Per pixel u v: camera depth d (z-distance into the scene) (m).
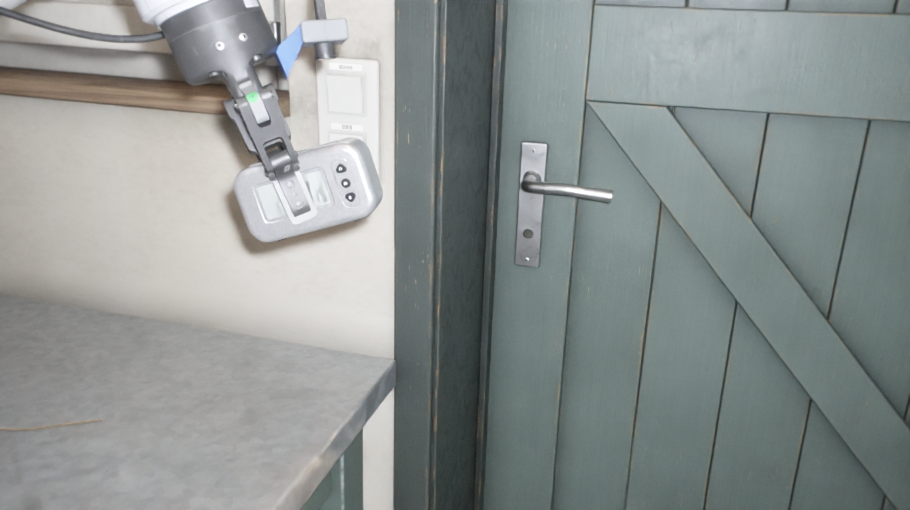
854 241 1.078
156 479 0.759
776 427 1.195
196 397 0.904
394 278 0.979
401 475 1.072
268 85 0.592
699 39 1.035
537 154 1.141
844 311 1.112
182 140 1.020
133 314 1.137
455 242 1.022
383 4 0.885
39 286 1.172
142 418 0.859
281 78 1.017
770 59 1.018
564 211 1.163
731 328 1.168
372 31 0.899
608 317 1.217
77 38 1.061
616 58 1.073
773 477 1.223
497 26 1.075
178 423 0.852
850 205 1.066
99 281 1.136
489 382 1.293
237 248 1.049
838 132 1.041
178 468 0.776
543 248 1.191
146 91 0.978
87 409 0.874
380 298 1.009
